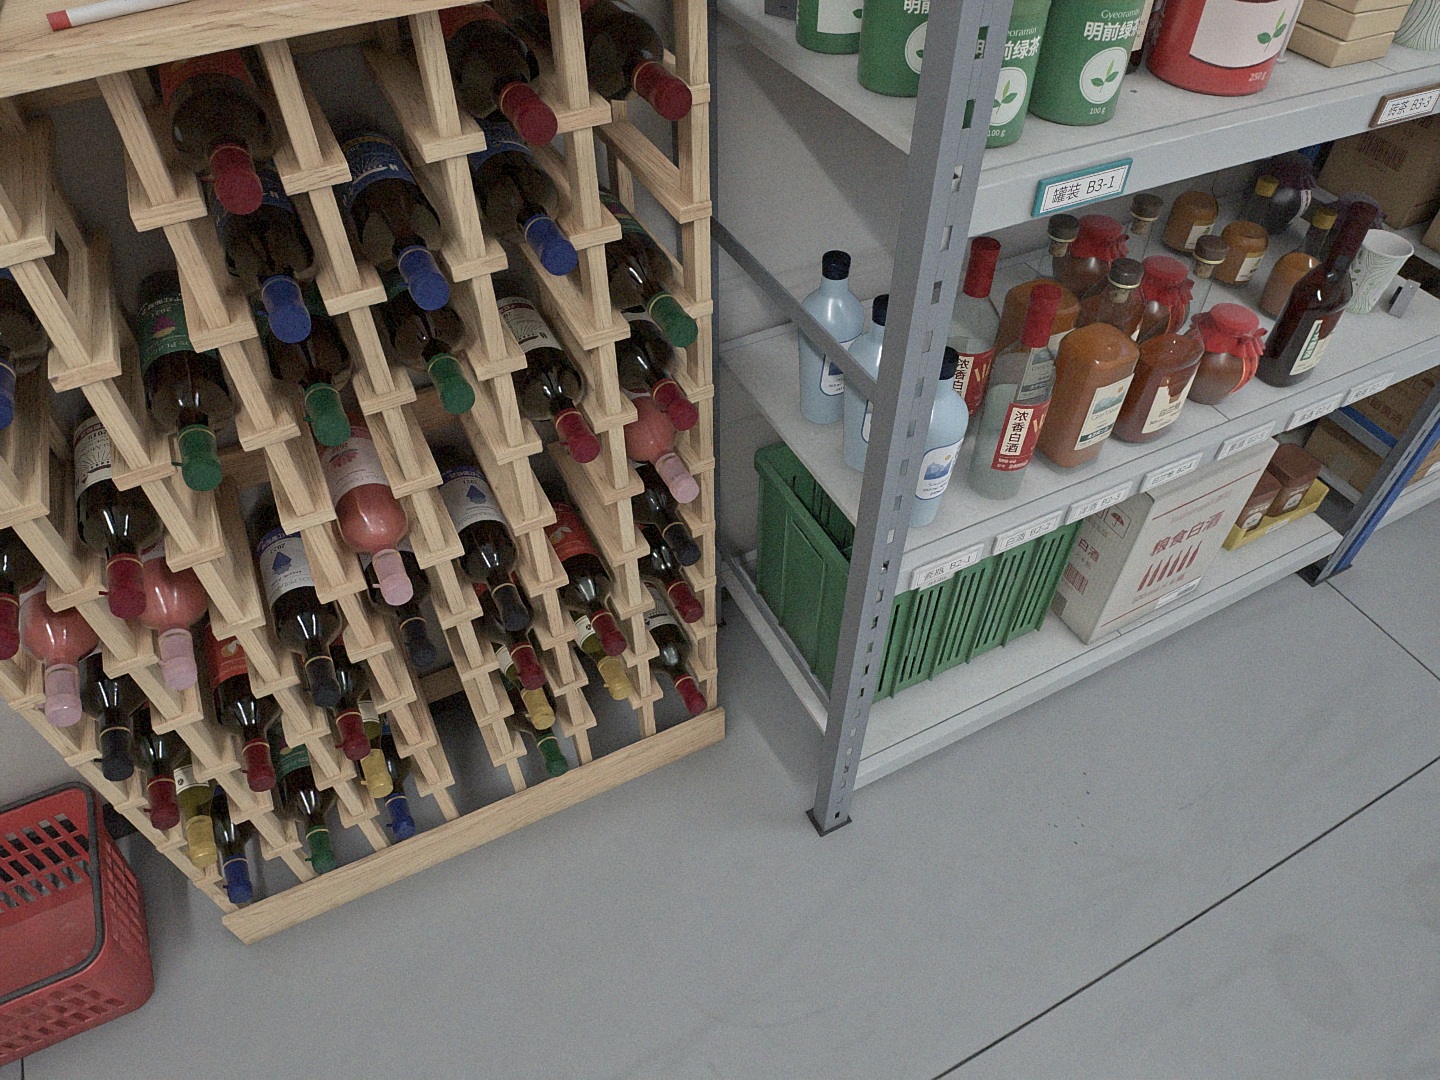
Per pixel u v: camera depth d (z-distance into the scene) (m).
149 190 0.678
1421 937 1.391
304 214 0.897
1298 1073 1.269
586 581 1.251
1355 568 1.892
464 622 1.157
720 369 1.370
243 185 0.645
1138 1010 1.331
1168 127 0.808
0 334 0.708
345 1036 1.311
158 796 1.058
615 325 0.960
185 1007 1.333
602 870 1.479
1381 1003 1.328
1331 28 0.893
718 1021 1.328
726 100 1.136
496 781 1.582
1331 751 1.610
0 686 0.905
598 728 1.651
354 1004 1.340
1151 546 1.438
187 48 0.585
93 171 0.877
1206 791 1.563
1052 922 1.419
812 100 1.189
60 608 0.875
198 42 0.586
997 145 0.771
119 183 0.895
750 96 1.146
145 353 0.852
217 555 0.919
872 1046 1.305
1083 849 1.497
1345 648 1.758
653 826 1.528
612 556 1.201
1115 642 1.599
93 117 0.847
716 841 1.511
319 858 1.243
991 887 1.457
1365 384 1.315
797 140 1.220
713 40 1.017
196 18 0.584
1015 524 1.123
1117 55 0.761
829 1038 1.312
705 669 1.492
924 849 1.500
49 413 0.954
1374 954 1.376
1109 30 0.743
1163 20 0.853
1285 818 1.528
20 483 0.809
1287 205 1.517
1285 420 1.280
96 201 0.896
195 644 1.247
